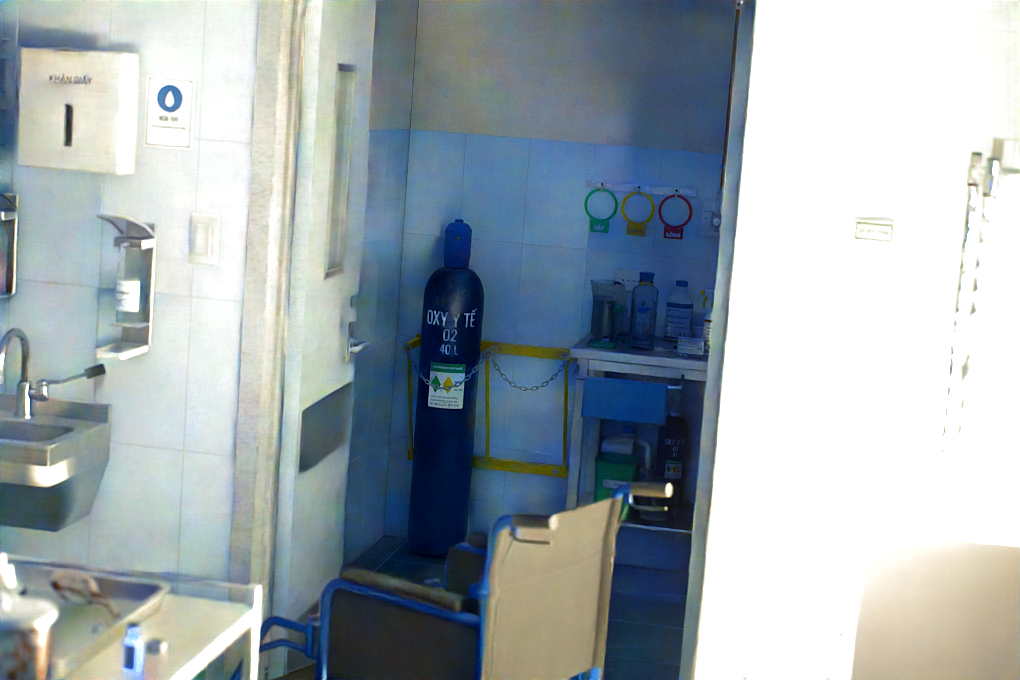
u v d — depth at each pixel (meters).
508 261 6.803
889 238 4.148
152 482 4.601
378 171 6.425
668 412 6.758
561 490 6.875
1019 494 2.722
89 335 4.584
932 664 2.456
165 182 4.493
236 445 4.534
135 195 4.512
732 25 6.534
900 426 4.218
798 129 4.178
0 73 4.541
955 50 4.088
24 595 3.026
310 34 4.537
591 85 6.660
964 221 4.092
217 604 3.094
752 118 4.185
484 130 6.759
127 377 4.578
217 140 4.454
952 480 2.790
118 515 4.631
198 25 4.425
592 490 6.785
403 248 6.876
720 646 4.359
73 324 4.589
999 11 4.059
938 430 4.203
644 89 6.625
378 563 6.612
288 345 4.652
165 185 4.494
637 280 6.693
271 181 4.429
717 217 6.498
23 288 4.603
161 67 4.457
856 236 4.162
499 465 6.868
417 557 6.737
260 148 4.423
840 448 4.252
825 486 4.270
